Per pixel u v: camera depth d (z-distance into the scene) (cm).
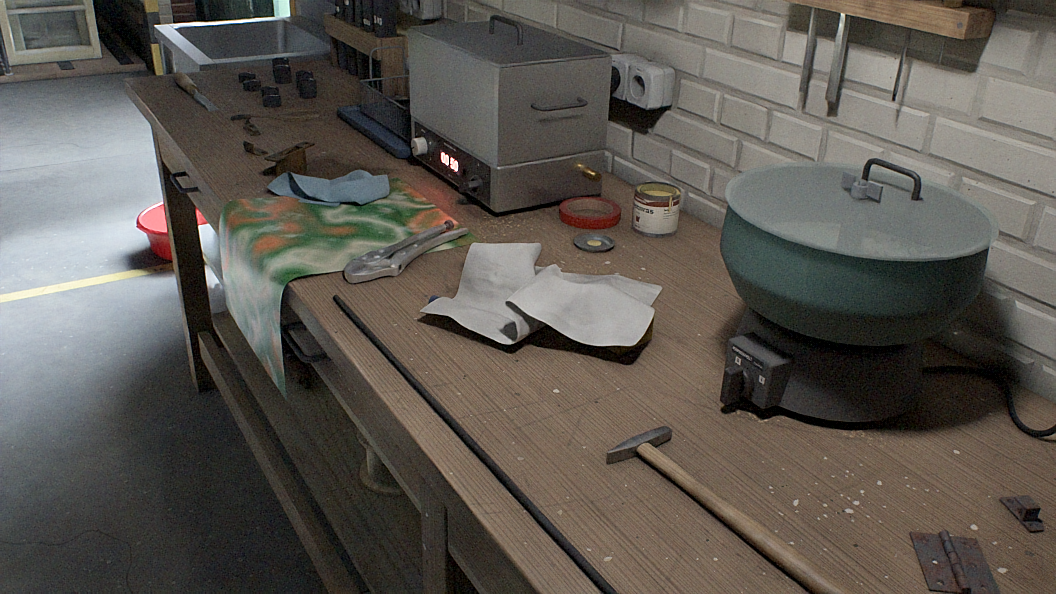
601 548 83.2
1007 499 91.0
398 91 221.3
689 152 156.4
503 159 148.2
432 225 149.6
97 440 242.0
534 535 84.5
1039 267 106.7
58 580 197.1
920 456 97.4
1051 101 101.4
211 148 181.5
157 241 336.8
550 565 81.1
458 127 157.1
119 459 235.2
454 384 107.1
